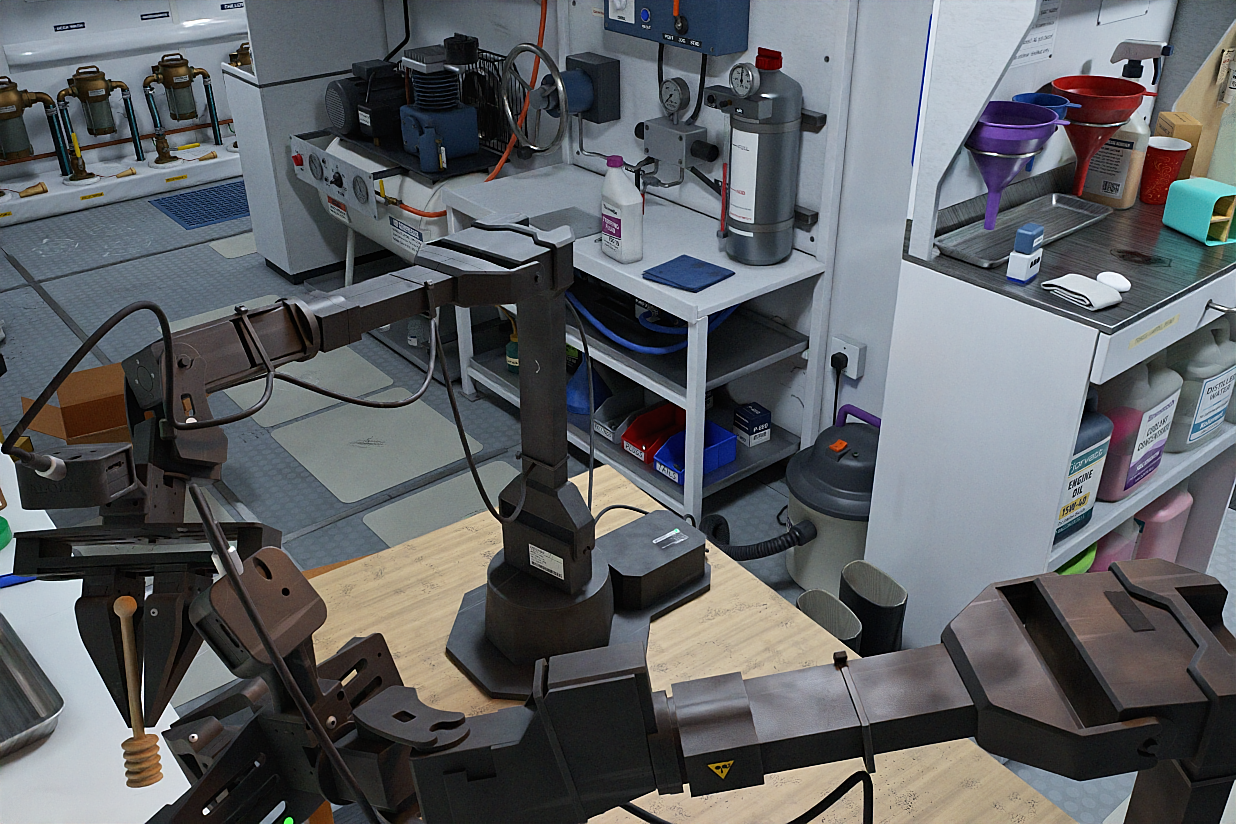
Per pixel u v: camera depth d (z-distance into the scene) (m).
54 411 2.934
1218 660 0.481
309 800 0.572
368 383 3.493
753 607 1.201
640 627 1.161
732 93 2.427
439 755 0.493
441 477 3.024
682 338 2.837
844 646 1.146
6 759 1.046
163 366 0.674
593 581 1.112
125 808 0.995
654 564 1.180
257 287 4.158
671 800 0.977
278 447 3.170
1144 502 2.052
